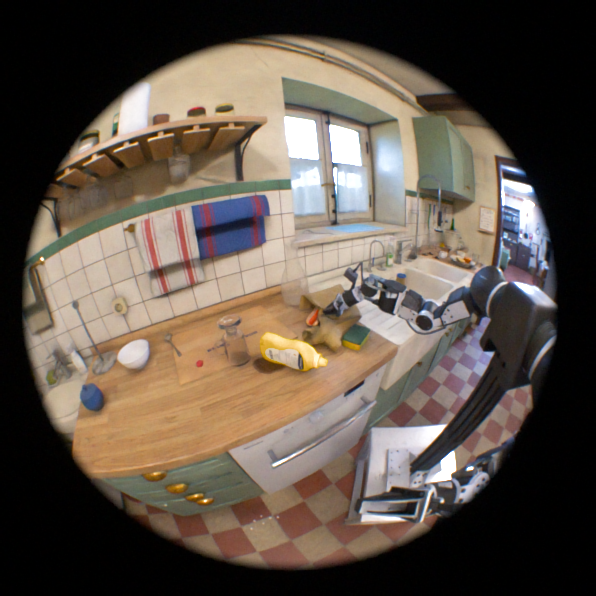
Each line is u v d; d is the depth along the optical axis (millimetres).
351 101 841
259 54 453
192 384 544
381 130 1169
